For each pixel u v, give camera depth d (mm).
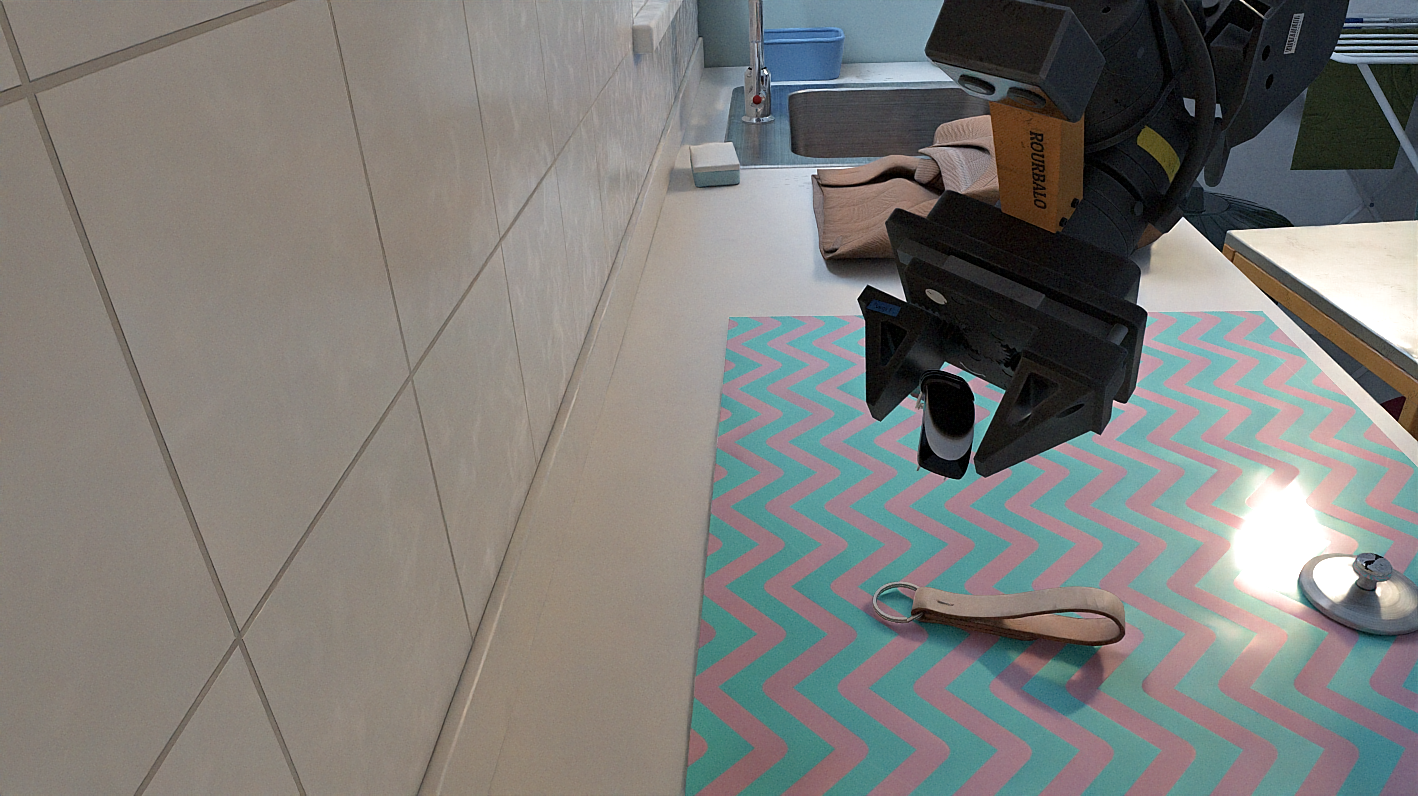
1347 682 497
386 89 369
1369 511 619
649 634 555
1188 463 675
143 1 224
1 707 180
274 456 285
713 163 1246
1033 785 453
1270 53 369
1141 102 351
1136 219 376
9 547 183
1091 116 351
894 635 543
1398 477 650
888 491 662
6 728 181
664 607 574
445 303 435
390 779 366
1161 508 632
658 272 1017
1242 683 500
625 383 812
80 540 203
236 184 265
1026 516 631
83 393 204
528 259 581
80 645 202
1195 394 756
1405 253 1070
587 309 761
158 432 230
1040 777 457
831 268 1008
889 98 1706
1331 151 2306
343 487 330
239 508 265
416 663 395
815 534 625
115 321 215
